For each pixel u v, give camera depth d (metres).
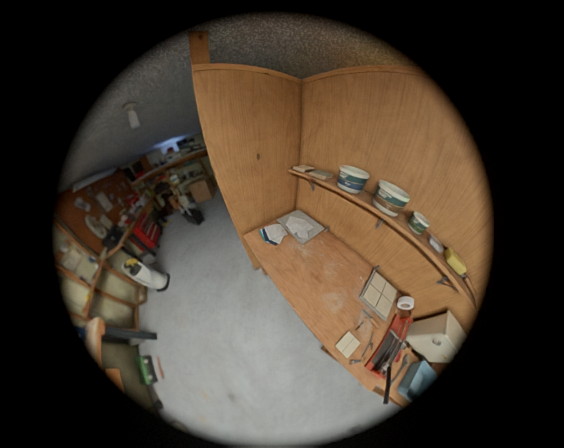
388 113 0.164
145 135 0.708
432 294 0.192
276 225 0.892
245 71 0.197
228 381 0.467
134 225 1.255
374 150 0.321
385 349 0.210
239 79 0.222
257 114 0.401
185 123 1.138
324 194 0.733
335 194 0.653
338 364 0.553
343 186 0.442
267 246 0.776
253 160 0.579
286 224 0.885
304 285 0.568
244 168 0.582
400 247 0.381
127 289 0.810
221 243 1.819
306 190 0.869
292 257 0.703
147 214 1.563
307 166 0.671
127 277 0.882
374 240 0.527
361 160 0.404
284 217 0.978
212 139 0.384
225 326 0.934
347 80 0.172
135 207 1.563
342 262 0.645
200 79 0.150
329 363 0.586
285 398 0.344
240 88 0.262
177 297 1.108
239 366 0.616
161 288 1.128
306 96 0.381
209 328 0.892
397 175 0.286
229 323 0.963
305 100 0.406
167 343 0.619
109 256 0.657
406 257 0.355
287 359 0.683
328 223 0.826
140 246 1.388
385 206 0.307
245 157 0.541
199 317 0.969
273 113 0.431
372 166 0.372
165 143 1.783
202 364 0.560
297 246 0.763
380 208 0.332
